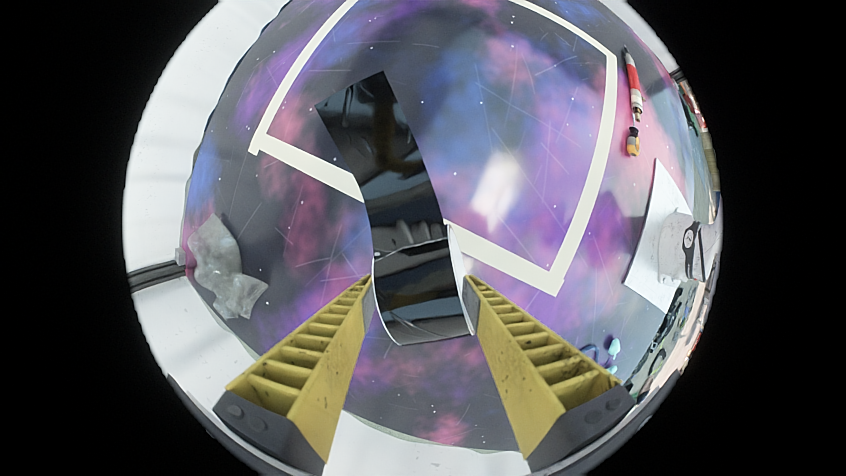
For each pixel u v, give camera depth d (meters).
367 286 0.116
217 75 0.353
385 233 0.136
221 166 0.410
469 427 0.394
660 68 0.277
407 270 0.118
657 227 0.329
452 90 0.363
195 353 0.274
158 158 0.255
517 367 0.056
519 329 0.074
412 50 0.364
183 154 0.376
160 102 0.138
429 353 0.390
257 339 0.425
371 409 0.409
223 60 0.336
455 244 0.165
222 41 0.268
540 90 0.350
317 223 0.393
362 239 0.388
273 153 0.395
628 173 0.341
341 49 0.374
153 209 0.281
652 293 0.336
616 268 0.353
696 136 0.800
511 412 0.052
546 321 0.370
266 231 0.404
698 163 0.858
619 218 0.348
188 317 0.349
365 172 0.135
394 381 0.399
